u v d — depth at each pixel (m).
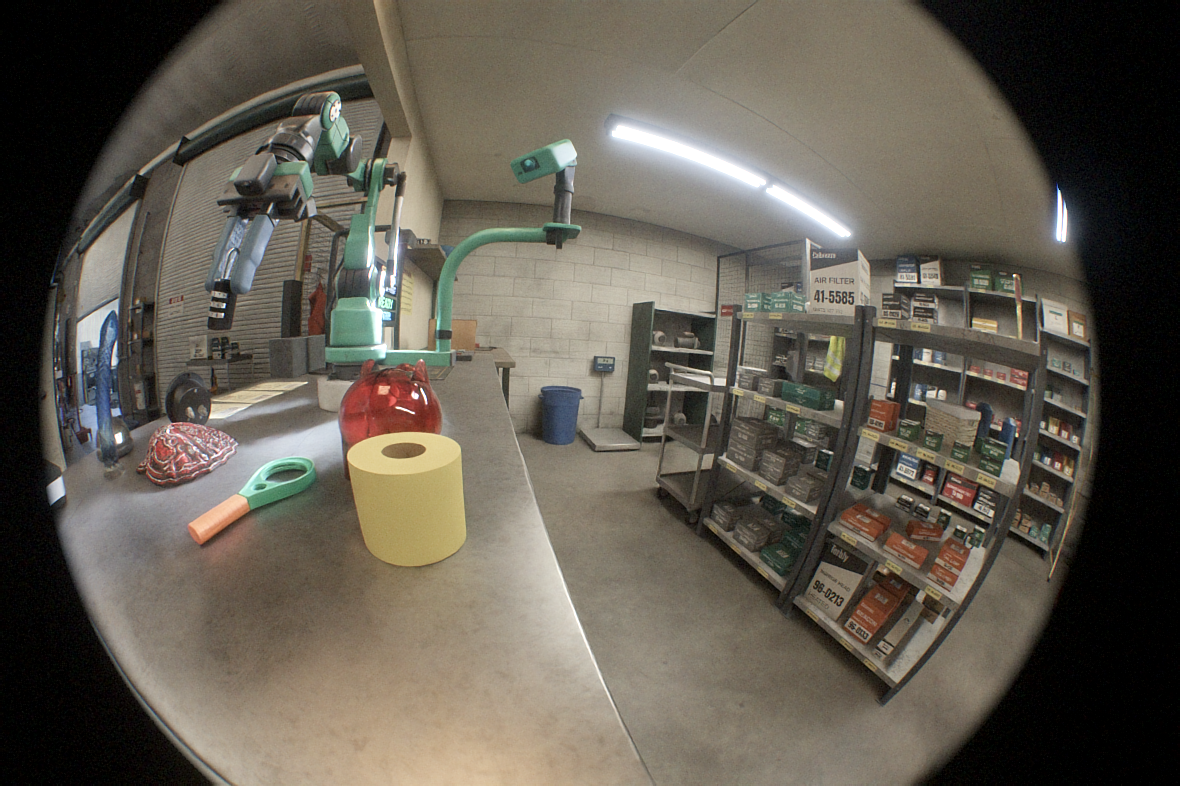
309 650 0.081
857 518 0.834
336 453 0.295
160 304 1.736
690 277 3.594
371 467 0.151
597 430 3.481
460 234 2.905
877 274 2.506
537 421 3.492
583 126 1.556
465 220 2.884
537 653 0.114
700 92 1.054
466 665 0.102
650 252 3.412
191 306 2.013
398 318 1.633
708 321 3.382
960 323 1.496
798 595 0.997
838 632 0.726
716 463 1.648
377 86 0.793
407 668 0.093
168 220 1.430
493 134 1.647
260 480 0.187
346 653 0.089
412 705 0.075
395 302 1.379
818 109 0.839
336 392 0.430
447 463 0.170
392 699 0.075
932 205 0.986
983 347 0.391
